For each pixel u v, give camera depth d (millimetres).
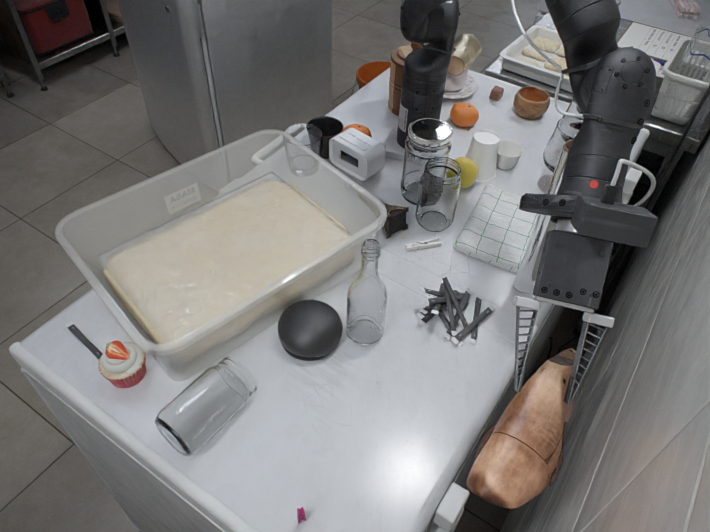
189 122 2339
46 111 2989
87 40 3226
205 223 1053
